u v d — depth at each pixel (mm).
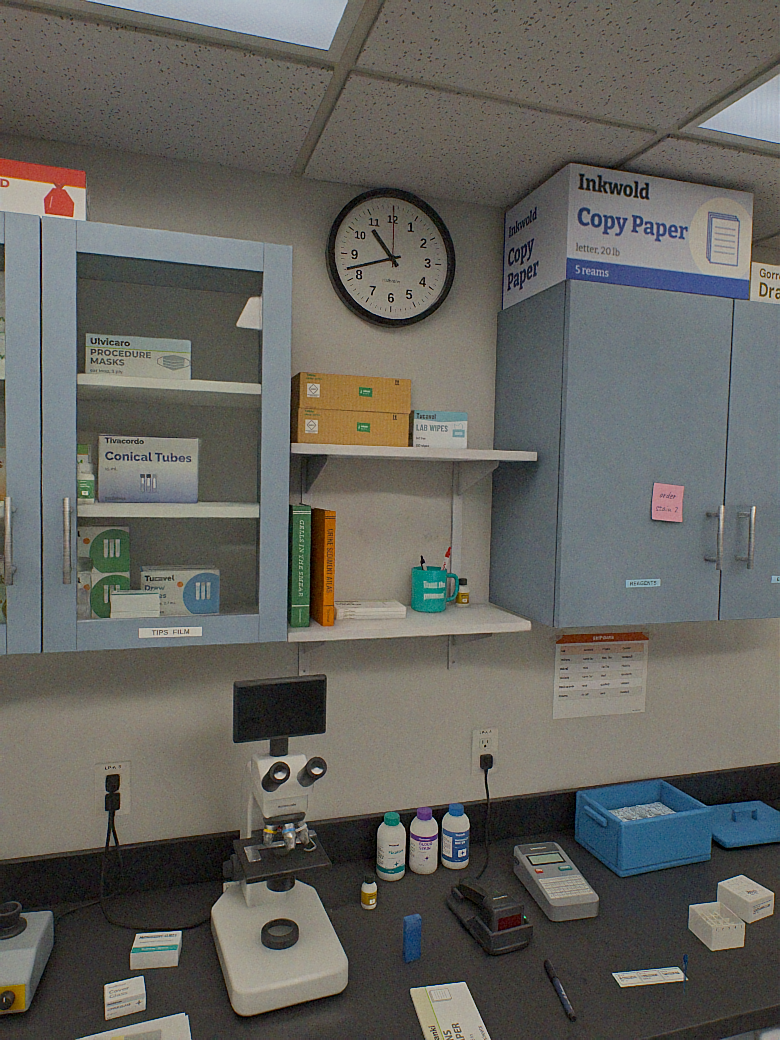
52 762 1467
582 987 1254
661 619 1514
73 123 1317
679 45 1042
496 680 1763
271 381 1239
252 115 1273
